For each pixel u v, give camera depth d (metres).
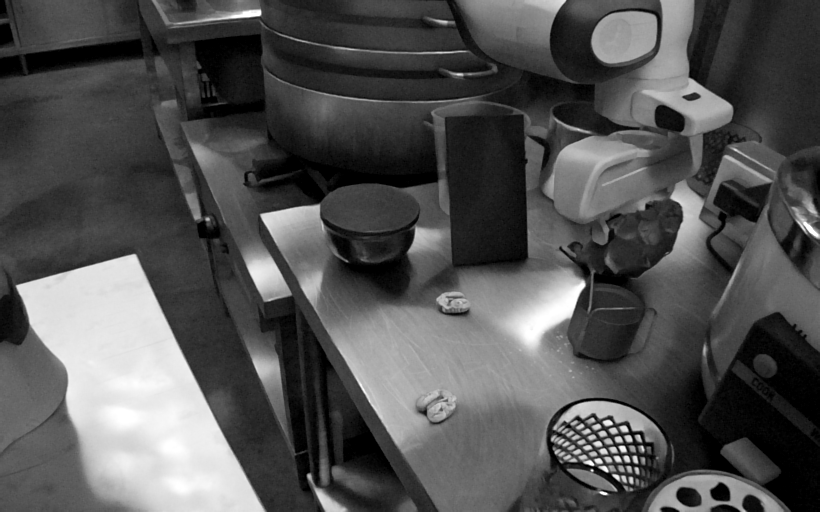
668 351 0.607
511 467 0.486
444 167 1.066
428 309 0.642
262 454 1.378
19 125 2.754
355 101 0.970
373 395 0.541
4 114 2.858
